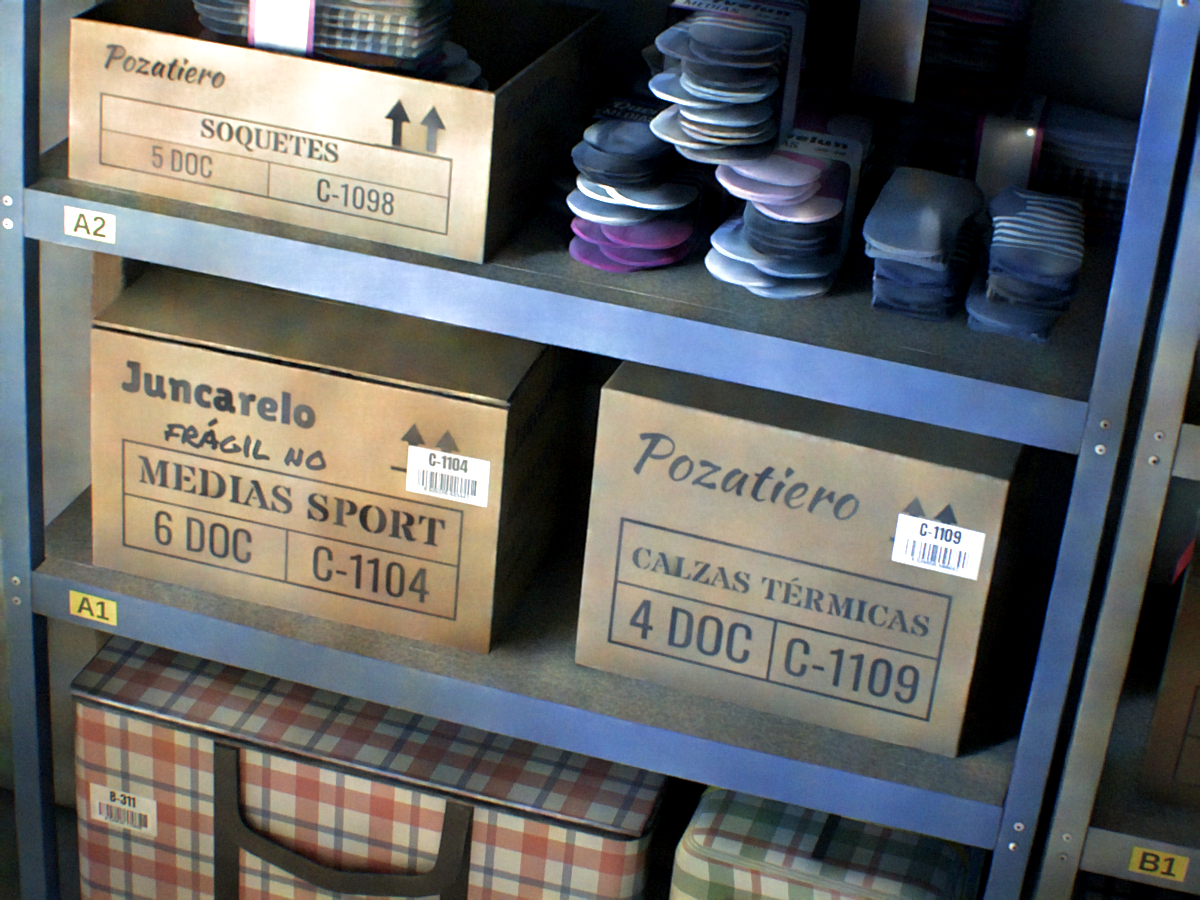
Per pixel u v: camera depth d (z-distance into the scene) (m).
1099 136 2.087
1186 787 2.014
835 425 2.008
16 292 2.083
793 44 1.932
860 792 2.042
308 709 2.307
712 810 2.216
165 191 2.039
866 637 2.048
